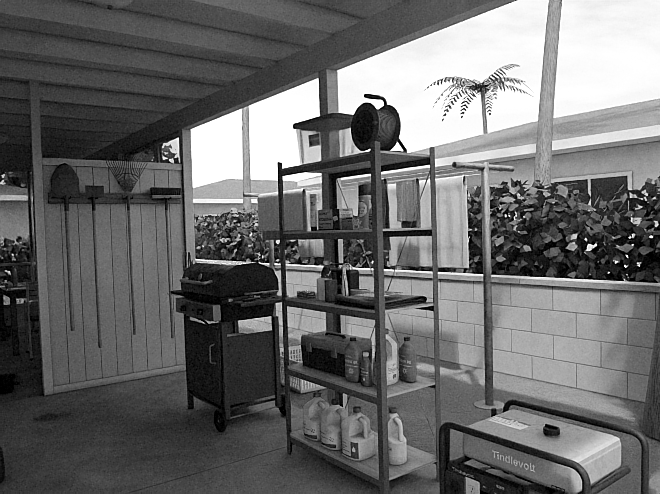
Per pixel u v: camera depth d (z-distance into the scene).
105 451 3.373
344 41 3.339
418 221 4.555
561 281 4.430
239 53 3.735
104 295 4.925
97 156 7.672
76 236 4.778
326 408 3.234
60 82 4.243
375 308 2.609
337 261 3.471
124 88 4.537
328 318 3.593
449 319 5.396
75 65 4.287
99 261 4.897
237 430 3.695
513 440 1.976
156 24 3.389
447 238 4.608
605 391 4.192
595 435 1.988
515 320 4.805
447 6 2.704
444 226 4.621
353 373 2.863
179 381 4.982
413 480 2.874
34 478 2.997
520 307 4.760
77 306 4.788
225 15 3.420
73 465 3.168
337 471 3.015
